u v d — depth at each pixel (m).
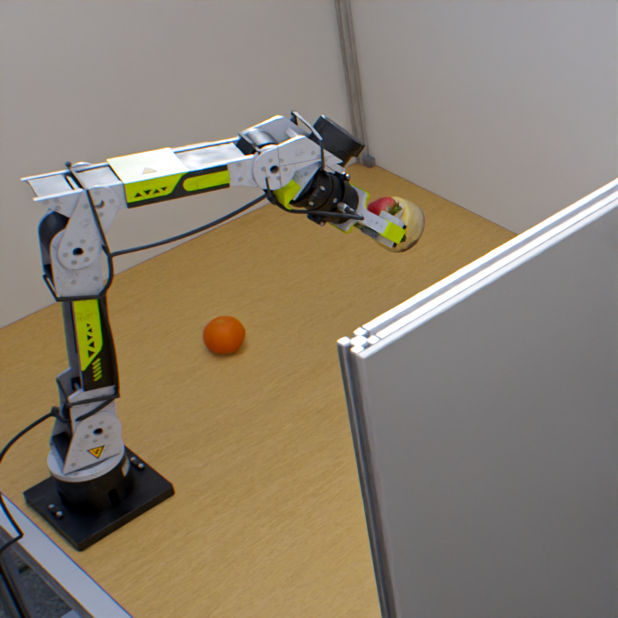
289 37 2.049
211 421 1.675
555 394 0.877
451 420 0.786
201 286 1.948
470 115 2.019
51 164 1.800
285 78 2.079
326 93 2.166
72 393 1.472
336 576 1.445
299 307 1.903
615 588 1.110
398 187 2.221
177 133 1.952
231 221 2.115
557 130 1.888
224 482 1.575
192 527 1.508
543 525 0.947
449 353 0.754
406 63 2.071
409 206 1.634
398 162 2.234
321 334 1.845
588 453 0.956
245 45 1.985
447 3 1.921
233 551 1.476
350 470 1.597
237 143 1.429
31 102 1.734
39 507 1.513
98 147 1.850
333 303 1.913
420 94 2.086
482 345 0.778
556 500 0.947
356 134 2.257
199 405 1.703
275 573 1.448
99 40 1.777
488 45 1.902
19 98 1.718
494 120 1.982
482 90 1.966
